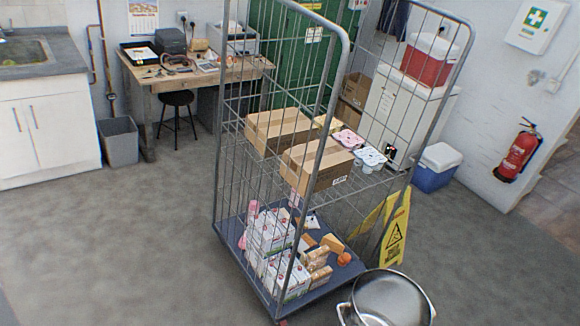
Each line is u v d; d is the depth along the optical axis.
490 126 3.280
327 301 2.379
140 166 3.090
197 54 3.149
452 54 3.051
